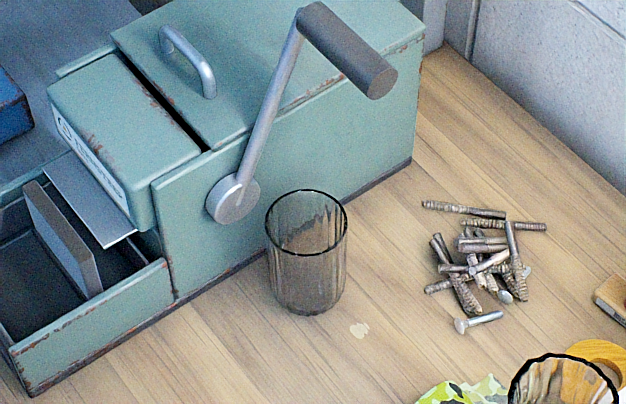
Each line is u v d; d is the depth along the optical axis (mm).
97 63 905
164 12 925
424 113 1096
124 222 897
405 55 923
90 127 866
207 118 857
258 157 856
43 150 1406
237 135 850
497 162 1059
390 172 1041
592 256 996
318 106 892
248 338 950
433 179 1048
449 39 1188
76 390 922
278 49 900
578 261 993
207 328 956
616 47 975
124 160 846
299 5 929
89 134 862
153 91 982
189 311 966
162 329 955
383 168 1027
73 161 934
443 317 961
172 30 869
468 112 1096
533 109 1125
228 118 857
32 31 1529
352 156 978
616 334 950
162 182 834
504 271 962
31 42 1516
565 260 994
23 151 1405
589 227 1015
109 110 876
